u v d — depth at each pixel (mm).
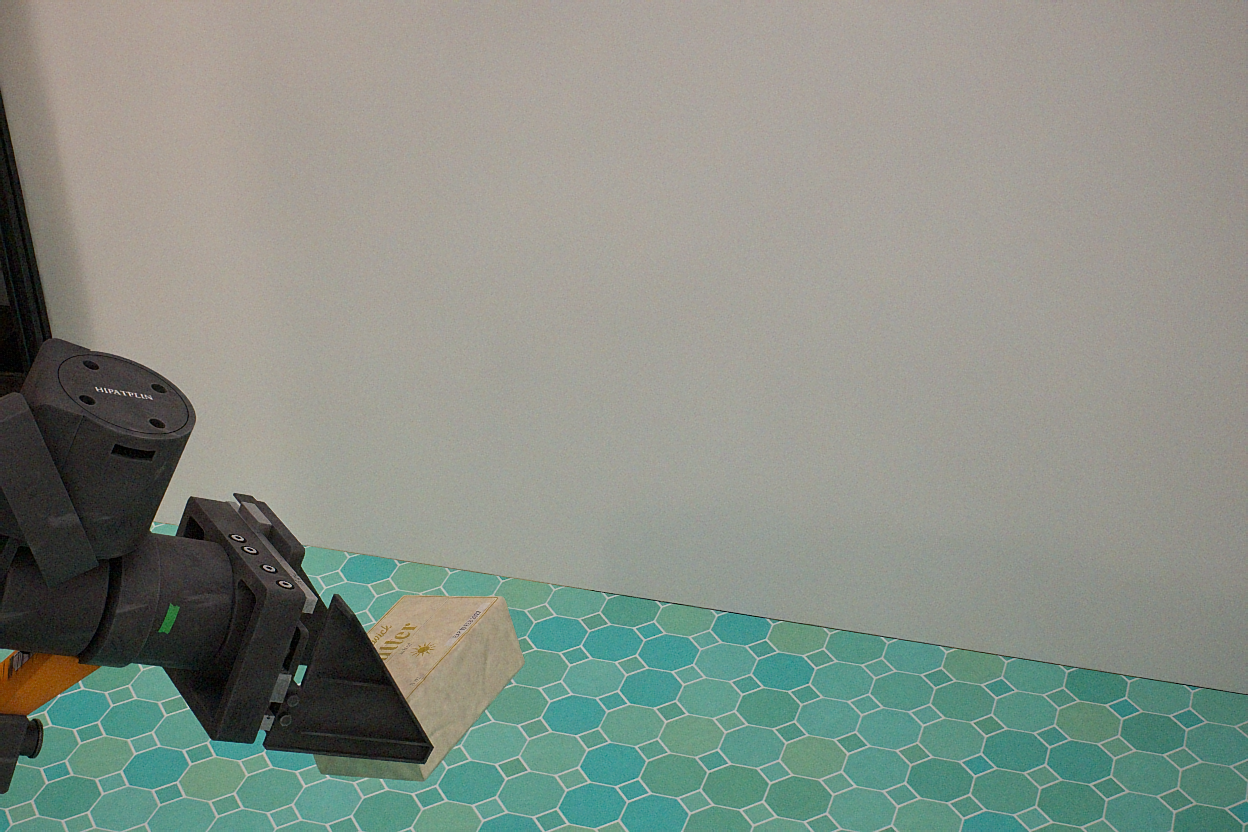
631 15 1375
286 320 1592
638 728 1485
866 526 1521
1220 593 1456
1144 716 1475
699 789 1426
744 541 1562
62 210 1606
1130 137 1310
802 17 1338
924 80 1334
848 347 1450
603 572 1619
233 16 1471
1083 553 1474
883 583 1541
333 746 913
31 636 843
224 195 1551
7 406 784
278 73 1483
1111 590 1483
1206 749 1442
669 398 1518
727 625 1586
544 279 1500
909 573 1530
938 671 1528
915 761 1443
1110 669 1517
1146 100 1295
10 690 867
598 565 1617
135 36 1505
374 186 1505
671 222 1444
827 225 1407
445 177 1483
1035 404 1426
